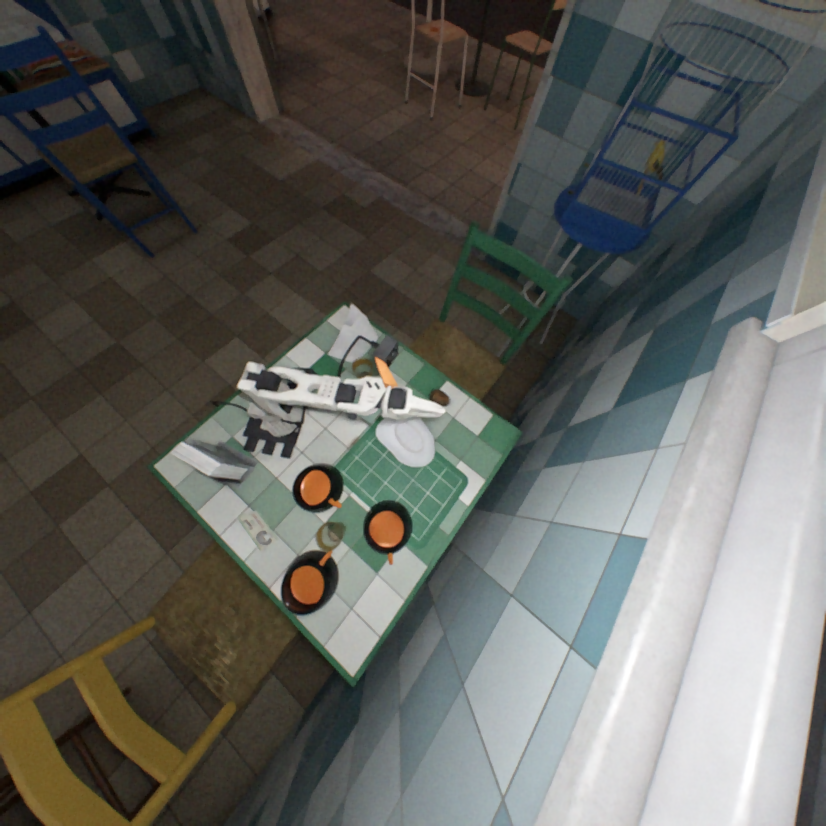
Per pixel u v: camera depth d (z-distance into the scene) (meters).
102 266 1.686
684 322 0.525
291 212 1.965
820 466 0.224
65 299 1.584
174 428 1.357
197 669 0.698
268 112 2.336
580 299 1.665
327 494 0.590
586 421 0.609
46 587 1.096
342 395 0.395
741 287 0.438
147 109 2.305
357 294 1.734
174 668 1.032
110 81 1.849
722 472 0.269
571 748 0.203
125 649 1.043
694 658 0.206
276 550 0.557
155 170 2.034
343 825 0.387
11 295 1.571
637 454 0.386
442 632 0.524
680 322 0.539
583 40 0.953
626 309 0.943
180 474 0.597
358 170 2.190
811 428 0.241
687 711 0.190
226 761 0.952
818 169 0.463
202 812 0.905
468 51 3.115
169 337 1.538
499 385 1.562
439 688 0.414
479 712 0.318
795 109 0.797
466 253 0.853
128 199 1.908
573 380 0.920
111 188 1.861
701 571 0.235
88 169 1.344
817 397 0.254
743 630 0.193
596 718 0.202
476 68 2.669
